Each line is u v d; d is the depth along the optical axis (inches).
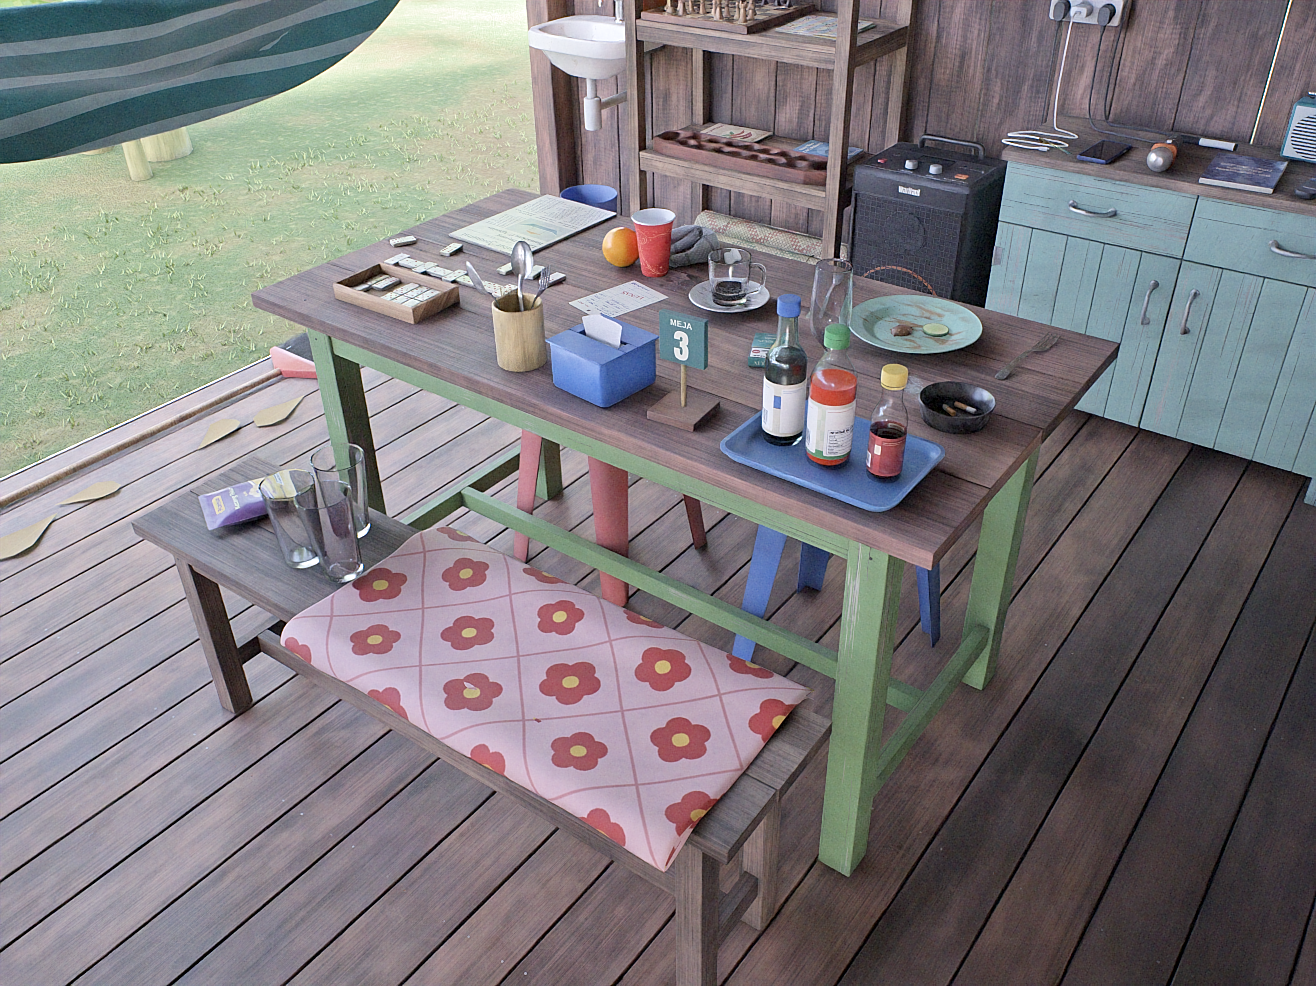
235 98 118.12
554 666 65.33
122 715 87.01
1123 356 110.99
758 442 62.89
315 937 70.60
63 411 126.67
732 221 145.80
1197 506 107.66
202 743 84.44
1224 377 105.99
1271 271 99.30
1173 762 81.28
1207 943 69.20
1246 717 84.82
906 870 73.98
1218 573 99.17
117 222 176.06
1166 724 84.36
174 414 125.74
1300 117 101.67
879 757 73.80
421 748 83.62
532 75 154.39
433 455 117.65
